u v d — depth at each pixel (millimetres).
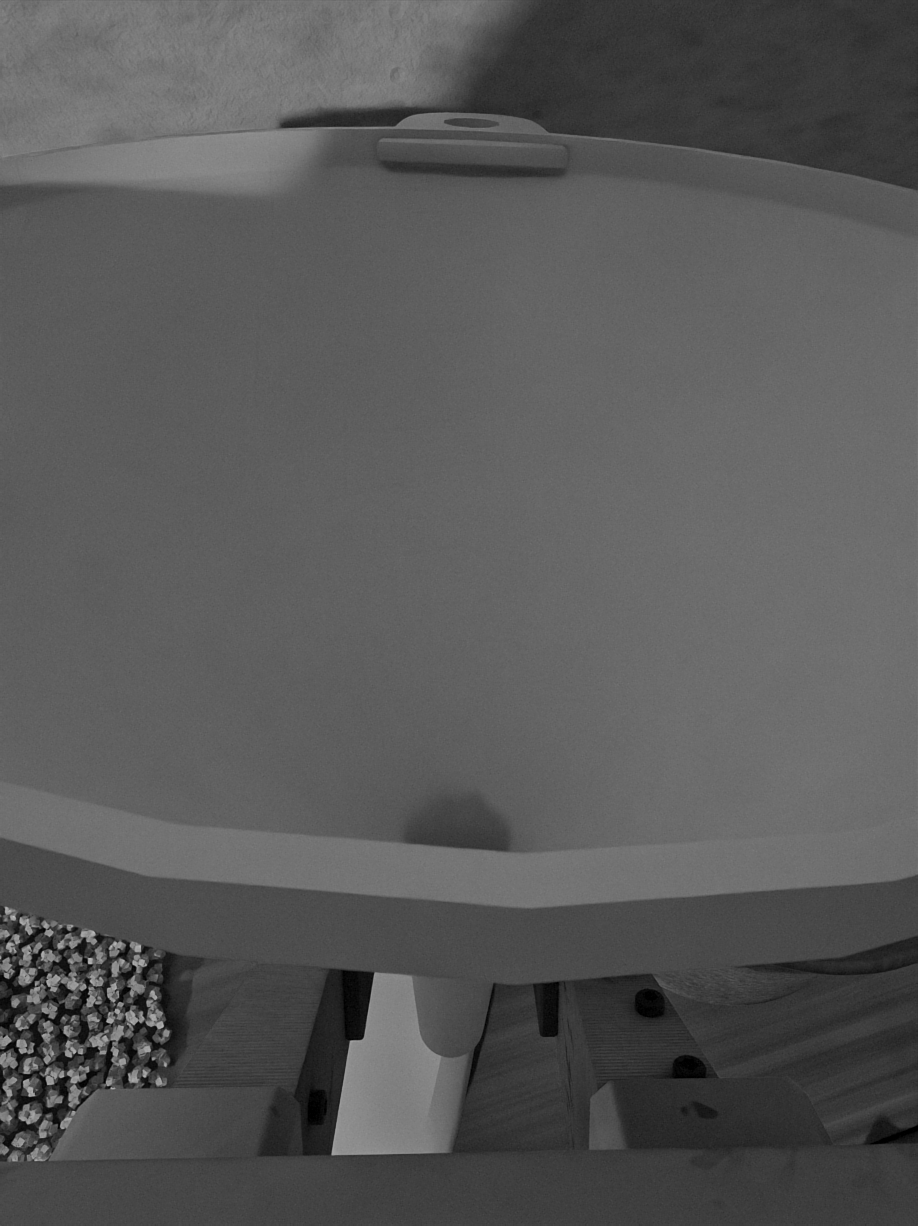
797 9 149
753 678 85
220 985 227
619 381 106
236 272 99
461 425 110
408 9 131
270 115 138
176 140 95
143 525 87
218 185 99
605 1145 57
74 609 74
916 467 80
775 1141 56
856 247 92
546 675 110
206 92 132
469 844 120
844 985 229
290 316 103
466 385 109
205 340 97
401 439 109
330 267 105
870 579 78
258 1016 73
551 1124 211
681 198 103
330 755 101
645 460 104
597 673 106
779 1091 60
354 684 107
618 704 102
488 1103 213
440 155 105
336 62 134
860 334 89
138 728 69
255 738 89
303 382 104
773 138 169
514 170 107
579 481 108
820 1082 217
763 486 94
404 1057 195
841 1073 218
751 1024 224
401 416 109
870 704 65
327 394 105
